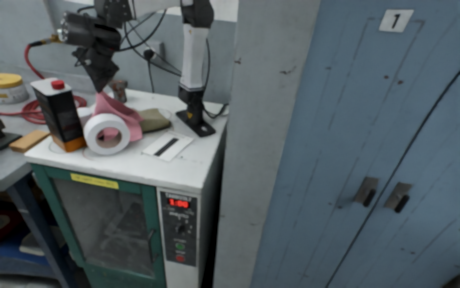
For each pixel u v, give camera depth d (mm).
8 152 894
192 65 826
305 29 393
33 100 1177
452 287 914
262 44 416
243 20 402
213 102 1230
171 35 1093
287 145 704
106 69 713
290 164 738
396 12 495
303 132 673
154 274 1034
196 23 754
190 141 882
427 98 571
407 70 547
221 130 961
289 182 776
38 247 1327
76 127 770
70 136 767
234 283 839
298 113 646
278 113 477
